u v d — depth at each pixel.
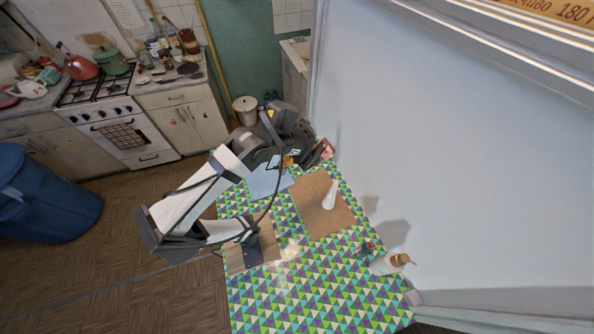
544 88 0.241
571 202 0.247
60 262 1.517
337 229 0.745
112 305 1.341
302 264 0.681
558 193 0.255
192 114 1.657
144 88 1.386
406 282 0.640
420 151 0.441
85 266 1.493
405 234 0.575
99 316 1.308
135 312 1.314
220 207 0.818
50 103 1.312
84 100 1.335
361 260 0.682
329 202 0.745
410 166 0.482
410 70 0.408
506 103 0.278
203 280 1.410
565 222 0.257
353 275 0.656
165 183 1.912
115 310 1.324
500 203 0.320
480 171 0.335
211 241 0.462
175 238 0.329
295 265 0.680
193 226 0.430
